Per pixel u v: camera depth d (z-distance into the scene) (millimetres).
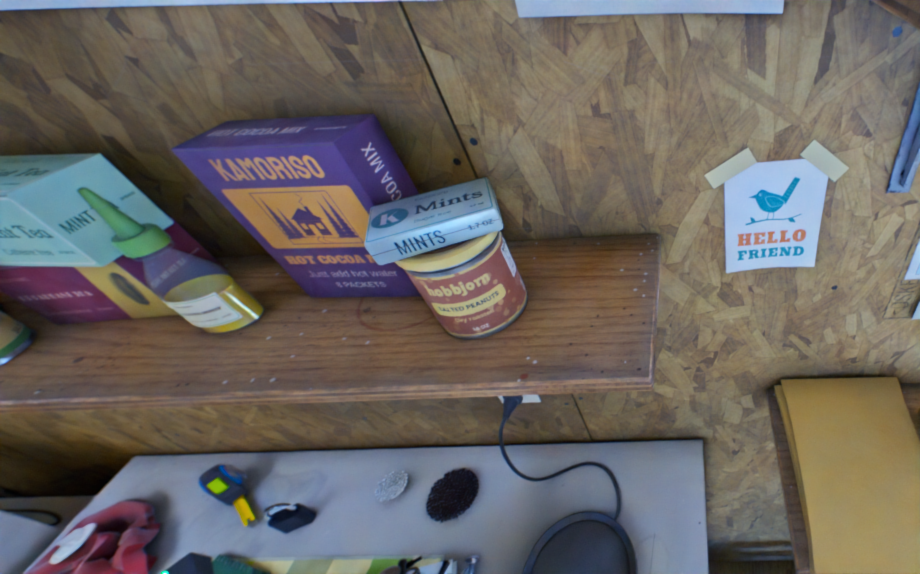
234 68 368
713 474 949
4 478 972
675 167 431
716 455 883
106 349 409
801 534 548
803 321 593
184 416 778
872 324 597
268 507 705
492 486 779
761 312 581
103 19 342
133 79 374
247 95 383
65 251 368
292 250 398
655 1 331
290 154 328
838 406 638
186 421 790
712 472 942
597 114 394
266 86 378
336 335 402
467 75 371
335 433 821
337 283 426
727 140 412
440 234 322
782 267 524
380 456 837
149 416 778
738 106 389
